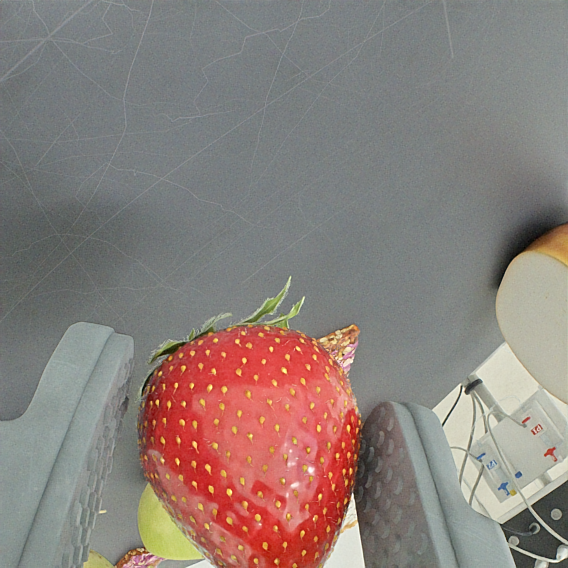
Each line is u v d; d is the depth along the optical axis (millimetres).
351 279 235
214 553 74
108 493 288
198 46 98
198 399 71
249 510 71
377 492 82
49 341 158
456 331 383
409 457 74
